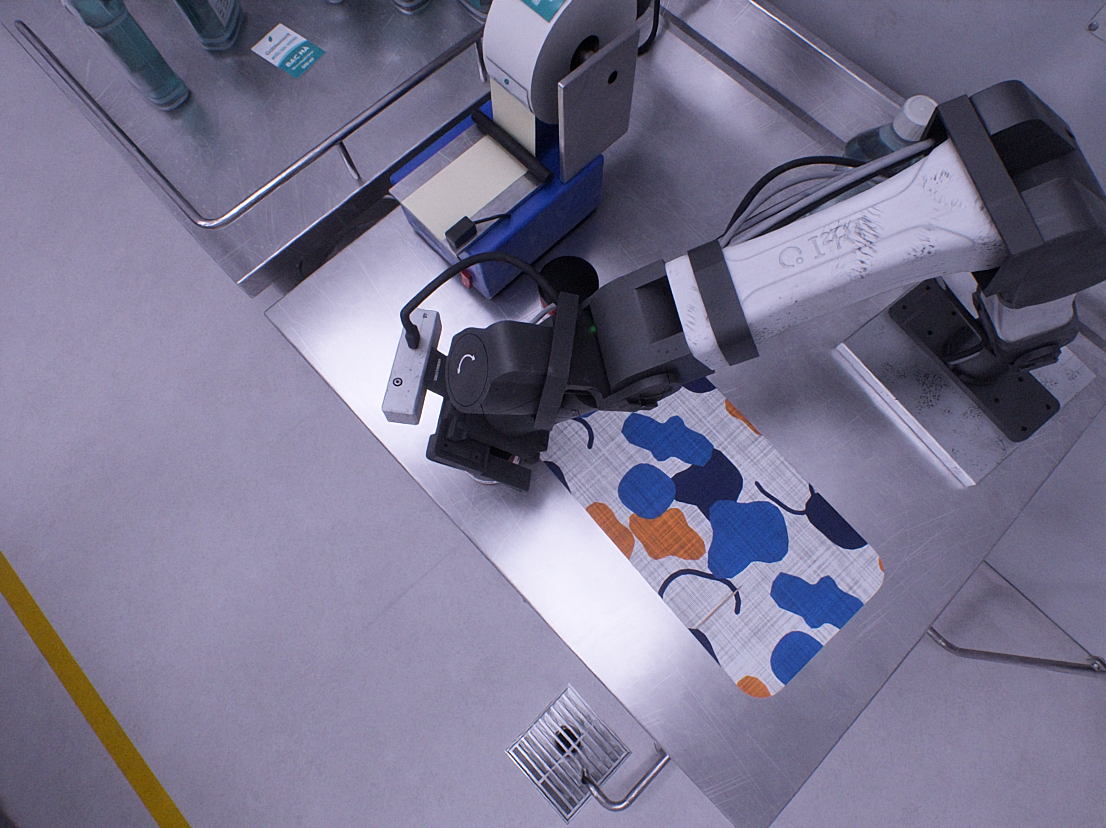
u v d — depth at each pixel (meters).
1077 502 1.040
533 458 0.541
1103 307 0.685
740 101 0.827
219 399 1.611
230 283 1.708
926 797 1.341
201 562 1.491
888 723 1.385
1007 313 0.480
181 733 1.382
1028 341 0.535
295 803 1.342
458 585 1.475
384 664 1.424
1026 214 0.299
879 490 0.676
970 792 1.344
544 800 1.343
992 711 1.391
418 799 1.344
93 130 1.861
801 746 0.603
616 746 1.469
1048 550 1.190
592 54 0.589
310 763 1.364
